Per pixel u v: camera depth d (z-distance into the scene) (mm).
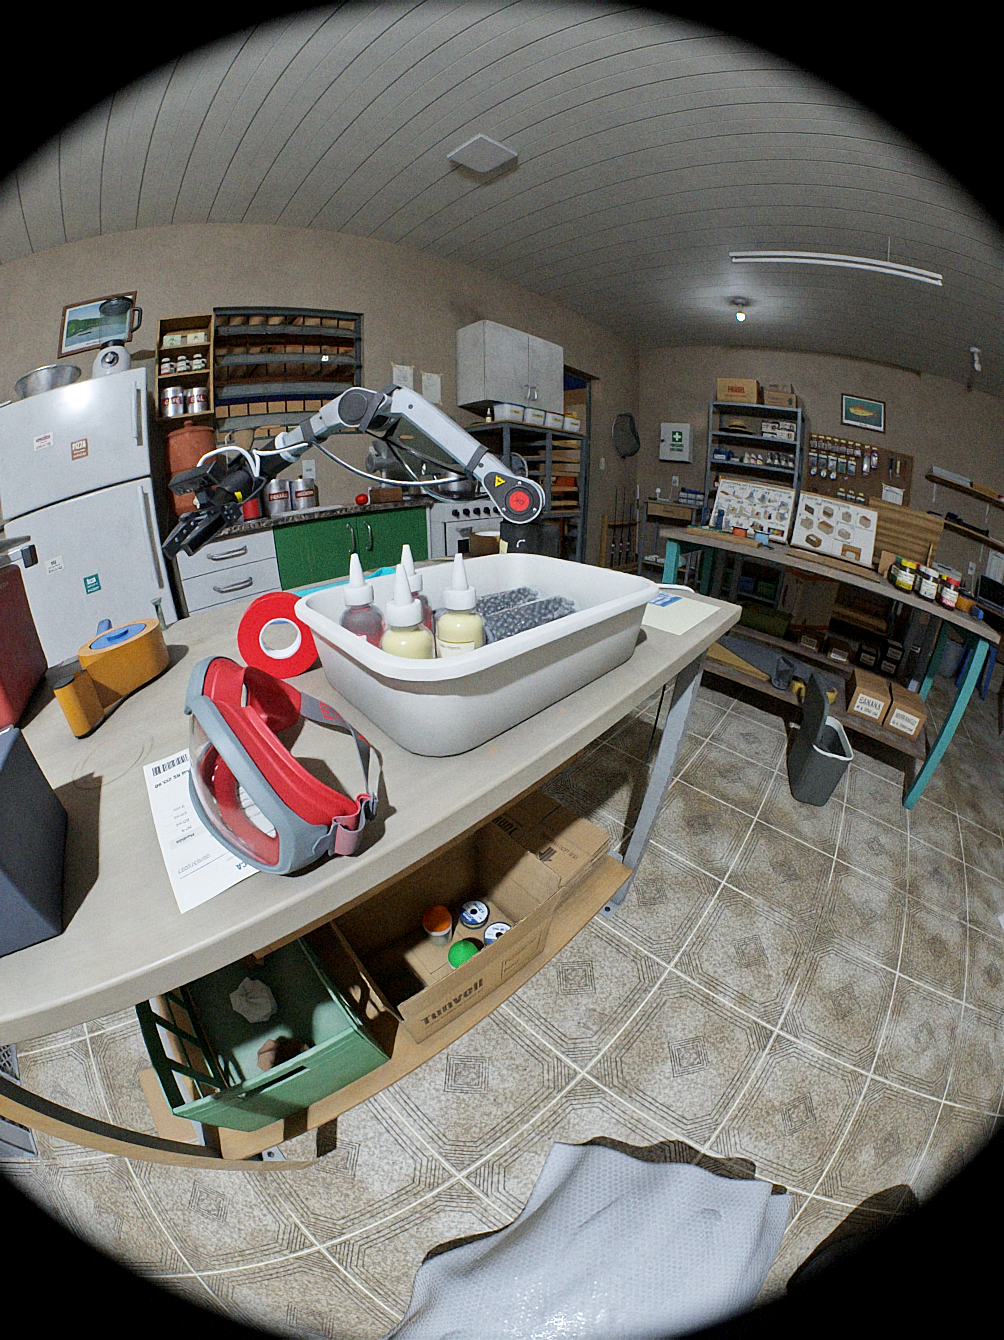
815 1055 425
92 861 151
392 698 237
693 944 786
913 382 1517
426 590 422
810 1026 496
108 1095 290
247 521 1497
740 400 2719
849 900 766
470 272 1973
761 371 2644
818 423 2469
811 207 531
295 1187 274
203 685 191
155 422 1300
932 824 886
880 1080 273
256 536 1503
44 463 690
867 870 833
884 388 1787
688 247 1335
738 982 664
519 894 673
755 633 2085
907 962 508
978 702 1596
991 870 571
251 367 3301
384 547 1952
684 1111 421
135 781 217
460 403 2371
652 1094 474
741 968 695
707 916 851
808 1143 236
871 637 2749
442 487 2345
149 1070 395
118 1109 272
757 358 2603
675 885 957
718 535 1419
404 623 251
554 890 586
